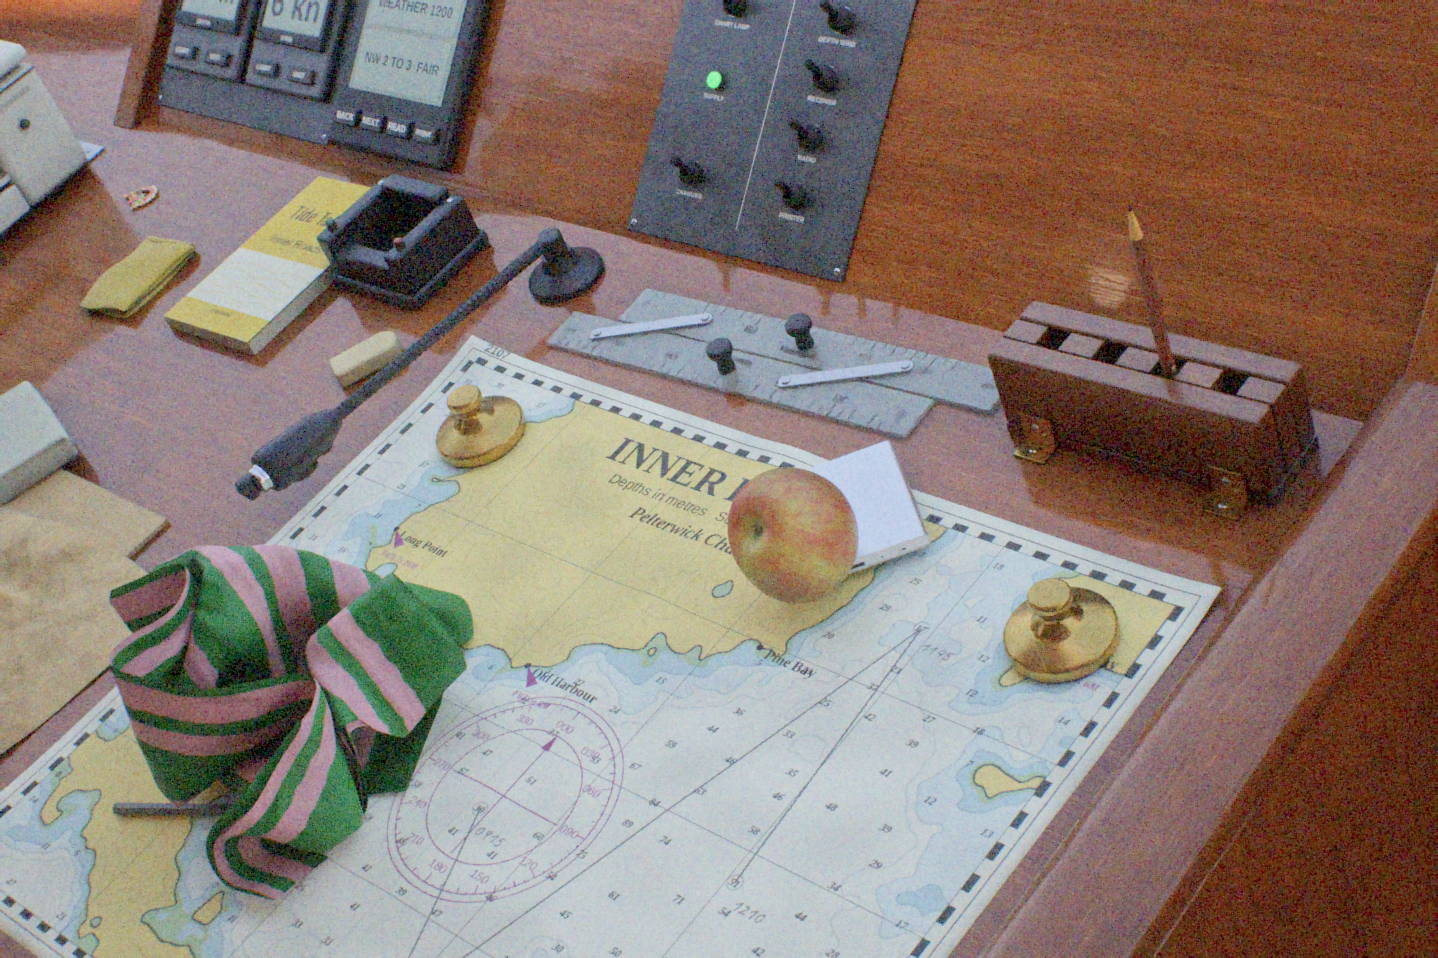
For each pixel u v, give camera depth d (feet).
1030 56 4.545
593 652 4.204
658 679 4.106
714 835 3.786
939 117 4.673
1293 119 4.160
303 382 5.195
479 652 4.316
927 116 4.693
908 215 4.698
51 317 5.789
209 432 5.168
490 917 3.815
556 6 5.432
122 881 4.168
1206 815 3.391
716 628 4.155
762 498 3.984
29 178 6.169
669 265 5.067
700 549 4.318
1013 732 3.745
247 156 6.088
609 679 4.140
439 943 3.809
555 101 5.401
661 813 3.861
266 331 5.355
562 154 5.367
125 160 6.301
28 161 6.154
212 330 5.410
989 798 3.659
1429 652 4.020
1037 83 4.527
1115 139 4.398
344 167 5.873
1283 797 3.702
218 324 5.421
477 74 5.586
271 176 5.963
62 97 6.735
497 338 5.073
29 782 4.457
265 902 4.010
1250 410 3.830
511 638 4.316
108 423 5.333
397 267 5.188
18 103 6.089
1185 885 3.343
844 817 3.727
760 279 4.916
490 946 3.768
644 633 4.198
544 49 5.444
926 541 4.101
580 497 4.562
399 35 5.715
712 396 4.668
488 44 5.572
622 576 4.344
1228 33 4.264
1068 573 3.971
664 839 3.817
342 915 3.920
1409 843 4.175
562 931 3.742
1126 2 4.414
